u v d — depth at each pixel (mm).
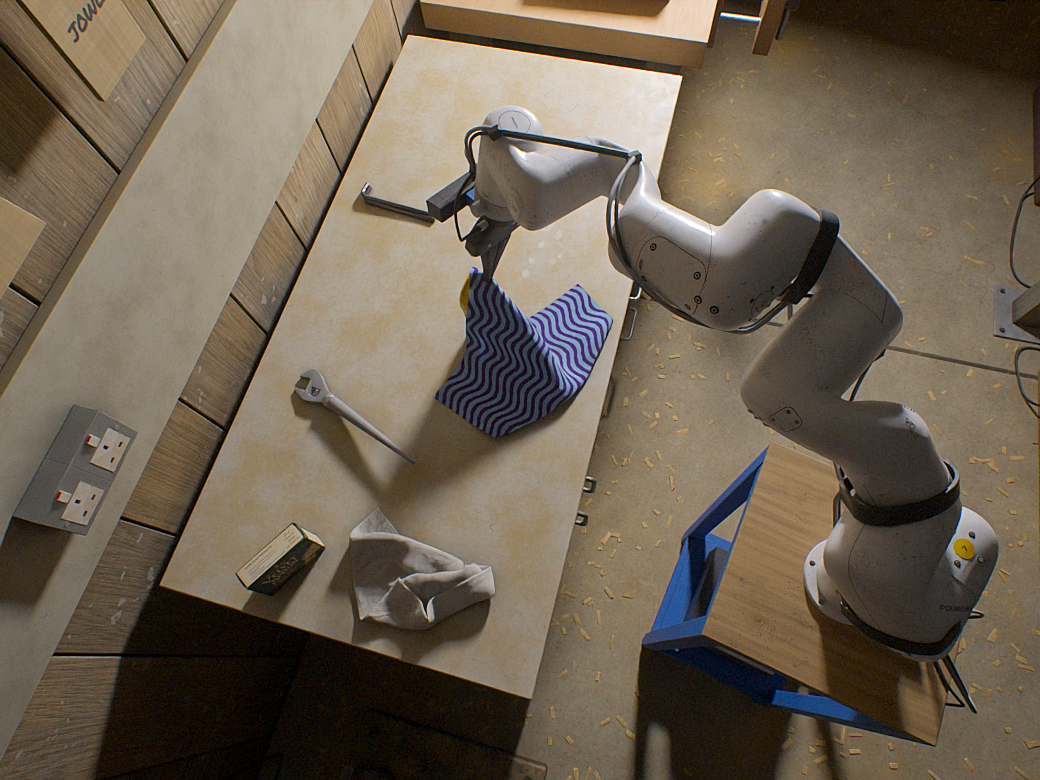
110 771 1114
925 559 631
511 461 1112
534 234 1280
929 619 648
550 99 1407
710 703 1705
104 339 867
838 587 691
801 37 2547
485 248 933
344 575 1057
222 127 996
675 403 2018
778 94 2448
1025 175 2250
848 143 2345
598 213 1290
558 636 1788
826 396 597
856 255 614
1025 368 1992
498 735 1707
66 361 816
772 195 615
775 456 1068
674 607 1657
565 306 1215
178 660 1237
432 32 1726
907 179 2273
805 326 626
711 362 2061
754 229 603
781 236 598
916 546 631
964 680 1689
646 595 1814
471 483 1101
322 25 1192
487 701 1736
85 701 1016
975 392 1974
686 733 1682
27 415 780
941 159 2295
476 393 1161
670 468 1941
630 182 753
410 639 1015
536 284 1238
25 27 695
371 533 1049
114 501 952
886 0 2593
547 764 1675
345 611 1036
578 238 1271
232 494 1119
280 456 1140
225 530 1097
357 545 1045
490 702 1737
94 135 806
